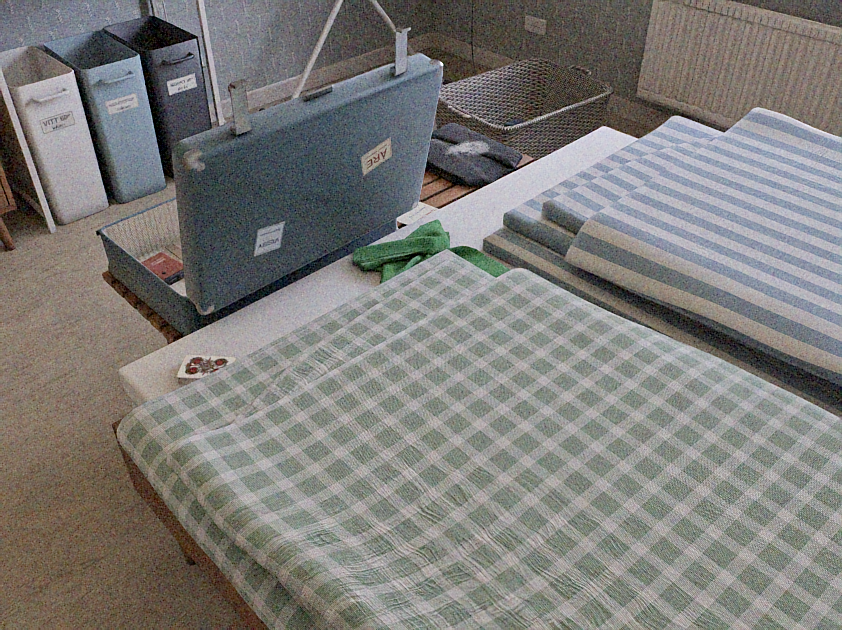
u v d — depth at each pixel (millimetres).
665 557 909
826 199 1541
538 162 1924
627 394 1116
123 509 1768
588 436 1055
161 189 2886
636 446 1042
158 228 1740
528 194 1803
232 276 1399
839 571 892
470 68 3808
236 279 1413
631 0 3111
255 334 1415
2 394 2057
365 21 3674
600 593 873
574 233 1563
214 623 1551
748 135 1757
